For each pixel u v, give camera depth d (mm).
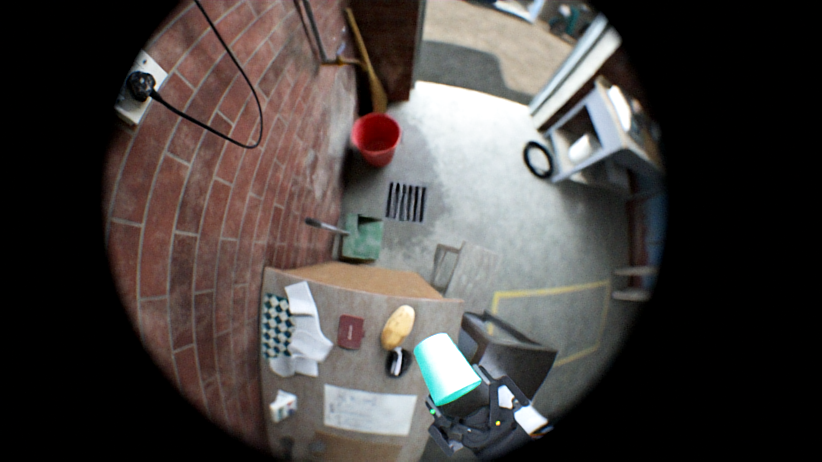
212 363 231
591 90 786
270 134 468
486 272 750
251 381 344
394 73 1249
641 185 970
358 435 323
